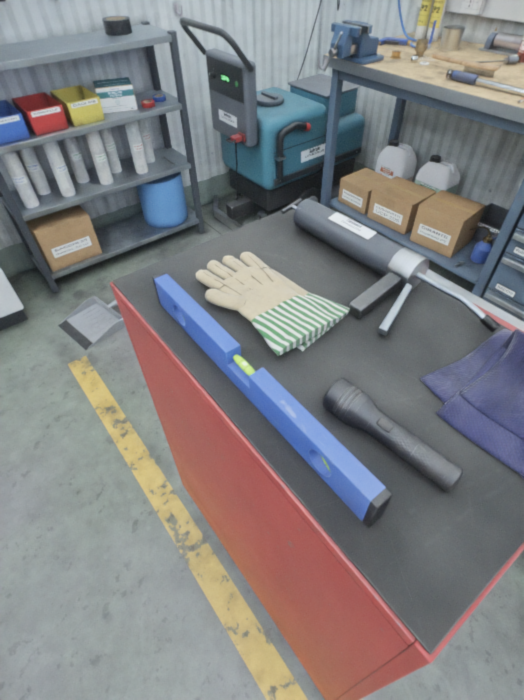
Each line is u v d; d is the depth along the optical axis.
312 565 0.511
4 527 1.340
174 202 2.279
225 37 1.717
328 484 0.454
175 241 2.450
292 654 1.103
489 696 1.044
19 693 1.064
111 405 1.654
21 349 1.872
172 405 0.782
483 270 1.761
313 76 2.473
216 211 2.561
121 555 1.275
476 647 1.109
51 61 1.601
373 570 0.398
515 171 2.032
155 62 2.046
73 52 1.627
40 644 1.130
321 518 0.432
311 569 0.523
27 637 1.141
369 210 2.203
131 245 2.254
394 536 0.419
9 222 2.085
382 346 0.596
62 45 1.684
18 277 2.234
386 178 2.254
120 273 2.246
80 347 1.875
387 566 0.401
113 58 1.968
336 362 0.577
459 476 0.432
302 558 0.534
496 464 0.470
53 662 1.103
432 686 1.057
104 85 1.856
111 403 1.661
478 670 1.078
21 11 1.686
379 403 0.529
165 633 1.139
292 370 0.569
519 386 0.535
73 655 1.112
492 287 1.742
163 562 1.259
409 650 0.379
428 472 0.444
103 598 1.199
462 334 0.610
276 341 0.578
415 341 0.602
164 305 0.650
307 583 0.574
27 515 1.364
